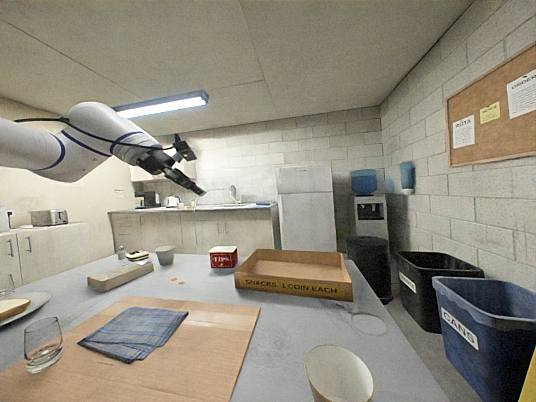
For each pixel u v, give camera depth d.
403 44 1.279
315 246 1.868
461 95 1.097
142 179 2.689
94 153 0.403
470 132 1.057
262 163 2.584
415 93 1.546
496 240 0.980
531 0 0.761
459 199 1.191
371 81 1.712
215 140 2.729
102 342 0.378
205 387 0.284
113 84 1.563
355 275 0.628
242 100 1.944
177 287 0.607
